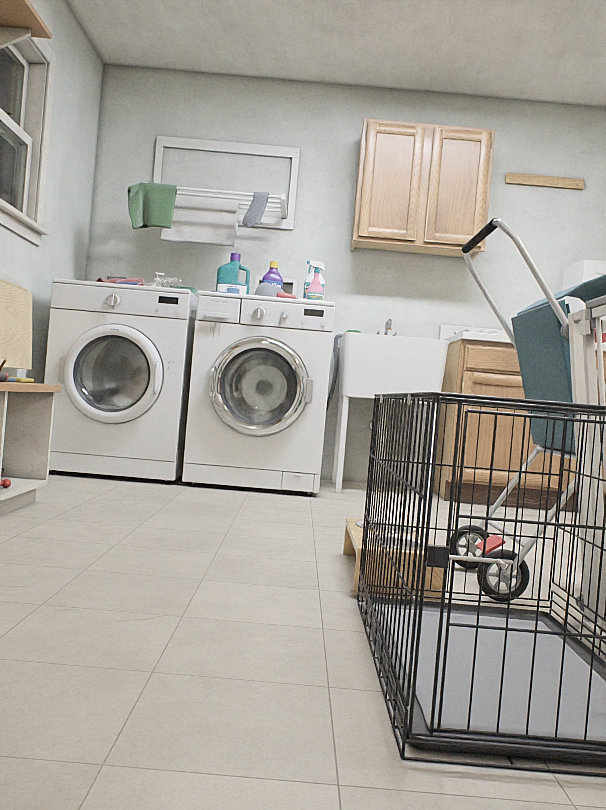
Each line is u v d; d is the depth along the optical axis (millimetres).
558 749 1006
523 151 4328
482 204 4006
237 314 3482
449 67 3996
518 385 3709
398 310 4336
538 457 3720
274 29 3745
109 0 3599
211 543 2258
